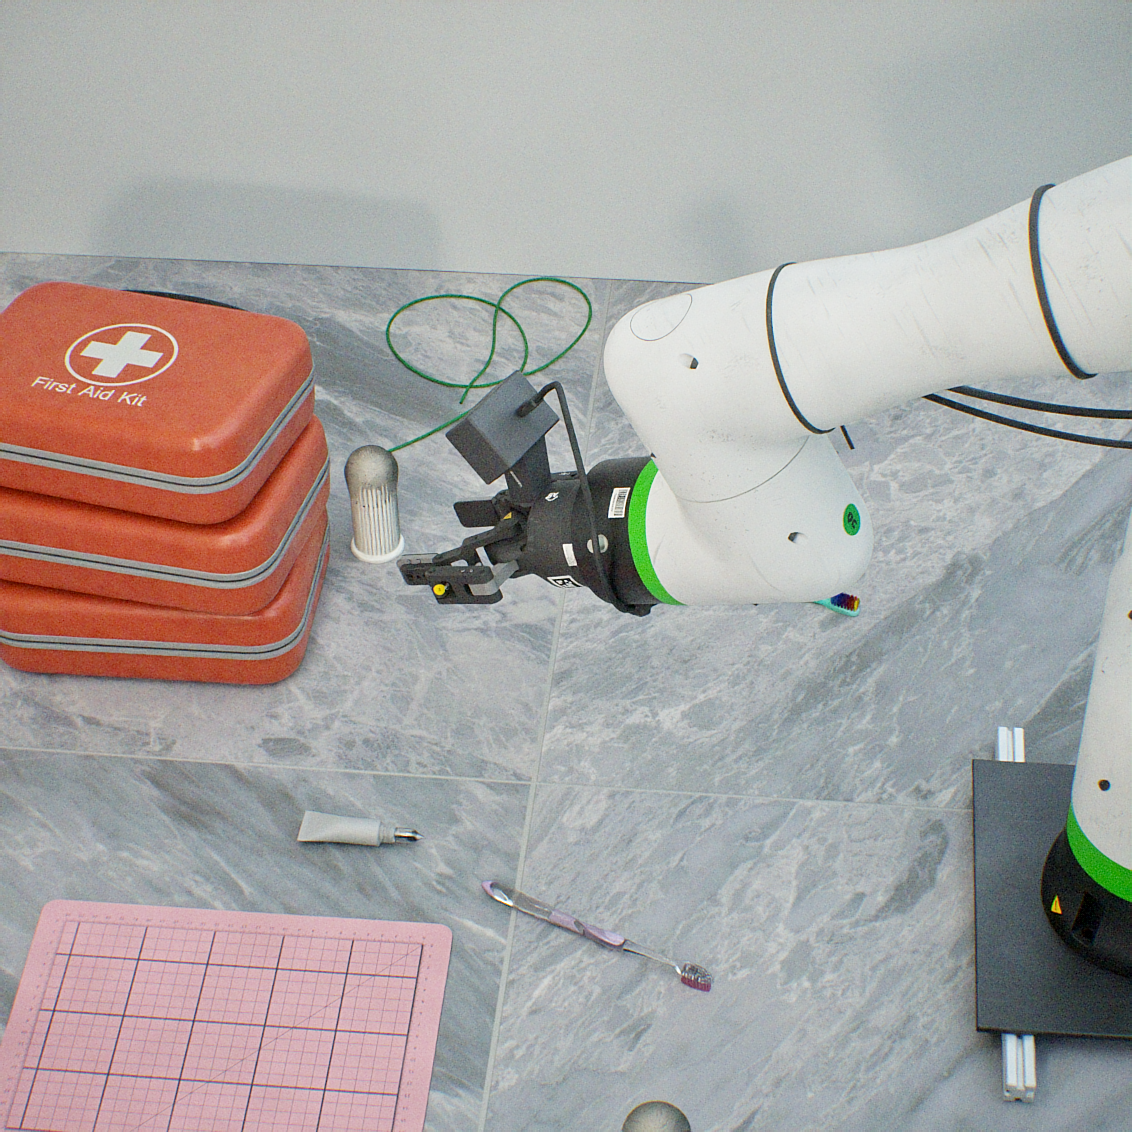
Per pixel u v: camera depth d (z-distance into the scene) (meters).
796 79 2.216
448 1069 1.713
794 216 2.313
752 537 1.599
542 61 2.230
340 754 1.933
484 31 2.216
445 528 2.124
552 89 2.249
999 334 1.442
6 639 1.970
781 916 1.808
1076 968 1.734
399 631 2.032
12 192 2.384
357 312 2.350
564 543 1.725
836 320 1.486
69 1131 1.675
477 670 1.998
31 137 2.339
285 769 1.922
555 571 1.742
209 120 2.308
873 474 2.167
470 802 1.894
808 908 1.813
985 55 2.179
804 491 1.589
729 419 1.534
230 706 1.973
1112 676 1.629
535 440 1.735
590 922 1.807
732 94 2.233
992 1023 1.701
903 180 2.274
